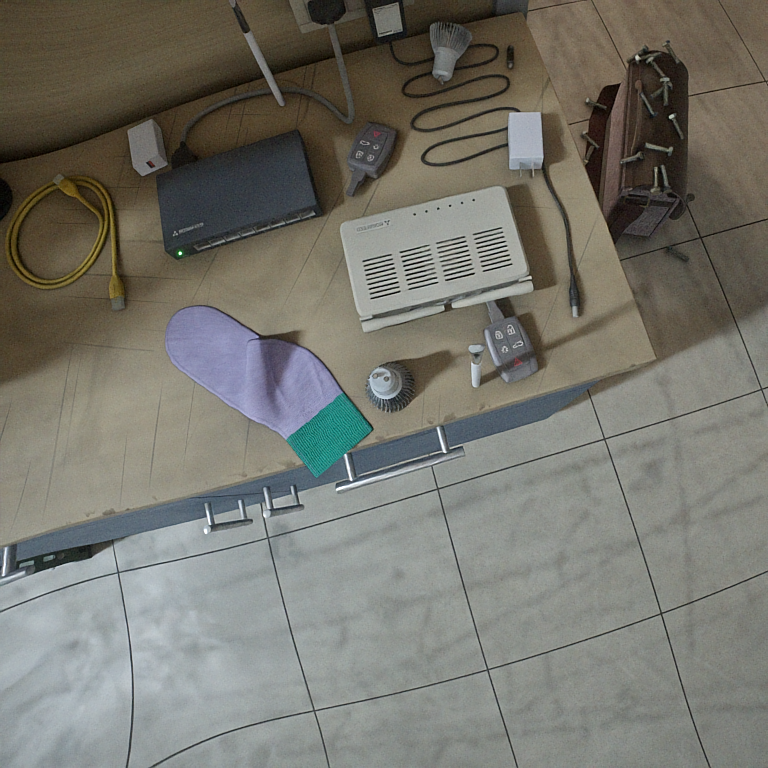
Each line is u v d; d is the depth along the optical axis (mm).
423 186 585
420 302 525
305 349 543
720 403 1298
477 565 1220
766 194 1426
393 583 1214
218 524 816
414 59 625
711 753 1109
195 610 1200
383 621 1194
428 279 552
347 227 543
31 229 585
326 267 565
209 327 549
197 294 561
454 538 1235
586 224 571
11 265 569
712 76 1519
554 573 1213
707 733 1117
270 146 570
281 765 1117
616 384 1312
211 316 552
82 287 566
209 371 538
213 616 1197
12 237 578
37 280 564
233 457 520
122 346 549
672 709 1131
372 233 541
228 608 1202
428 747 1123
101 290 564
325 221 578
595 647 1171
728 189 1430
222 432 526
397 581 1215
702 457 1267
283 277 563
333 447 519
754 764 1106
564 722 1131
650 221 1296
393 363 533
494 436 1288
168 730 1138
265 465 518
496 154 593
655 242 1397
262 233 576
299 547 1235
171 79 601
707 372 1315
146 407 533
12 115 577
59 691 1166
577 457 1273
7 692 1173
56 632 1192
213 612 1200
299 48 626
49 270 572
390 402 522
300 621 1195
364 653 1177
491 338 527
